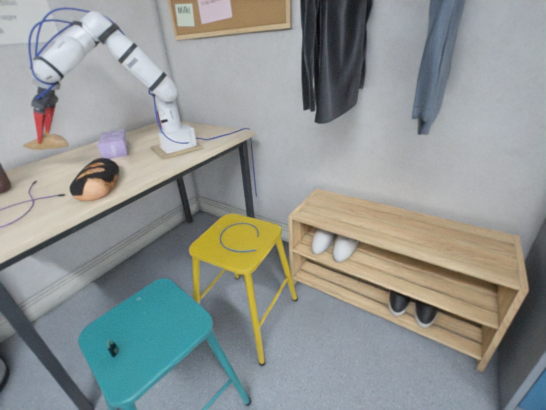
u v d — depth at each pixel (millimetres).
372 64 1083
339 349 1156
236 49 1401
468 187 1079
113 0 1381
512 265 909
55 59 871
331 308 1332
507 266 907
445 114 1018
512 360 938
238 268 965
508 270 904
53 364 862
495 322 941
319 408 977
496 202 1046
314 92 775
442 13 533
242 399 982
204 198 2124
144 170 1054
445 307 1009
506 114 919
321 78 786
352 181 1355
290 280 1303
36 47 882
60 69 890
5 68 1113
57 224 761
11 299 732
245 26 1308
